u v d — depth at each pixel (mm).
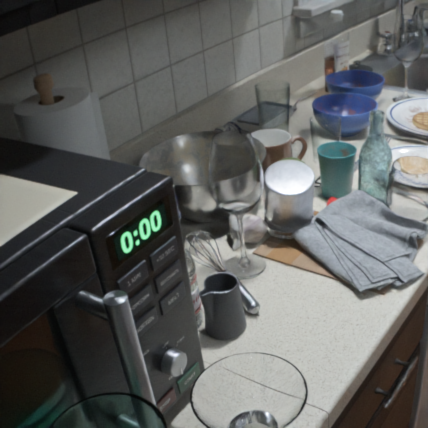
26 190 615
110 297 529
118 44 1069
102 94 1082
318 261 1006
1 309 480
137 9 1076
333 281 971
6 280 494
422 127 1386
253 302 905
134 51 1111
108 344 616
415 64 1920
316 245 1000
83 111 850
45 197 599
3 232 551
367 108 1418
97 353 605
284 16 1503
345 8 1740
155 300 663
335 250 988
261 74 1477
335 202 1095
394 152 1285
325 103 1429
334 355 844
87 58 1019
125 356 559
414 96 1597
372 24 1917
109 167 643
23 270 504
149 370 693
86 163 656
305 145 1230
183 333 731
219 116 1389
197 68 1288
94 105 882
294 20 1549
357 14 1841
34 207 585
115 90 1108
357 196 1099
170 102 1253
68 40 967
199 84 1313
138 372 575
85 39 998
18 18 563
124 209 577
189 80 1280
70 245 531
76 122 846
